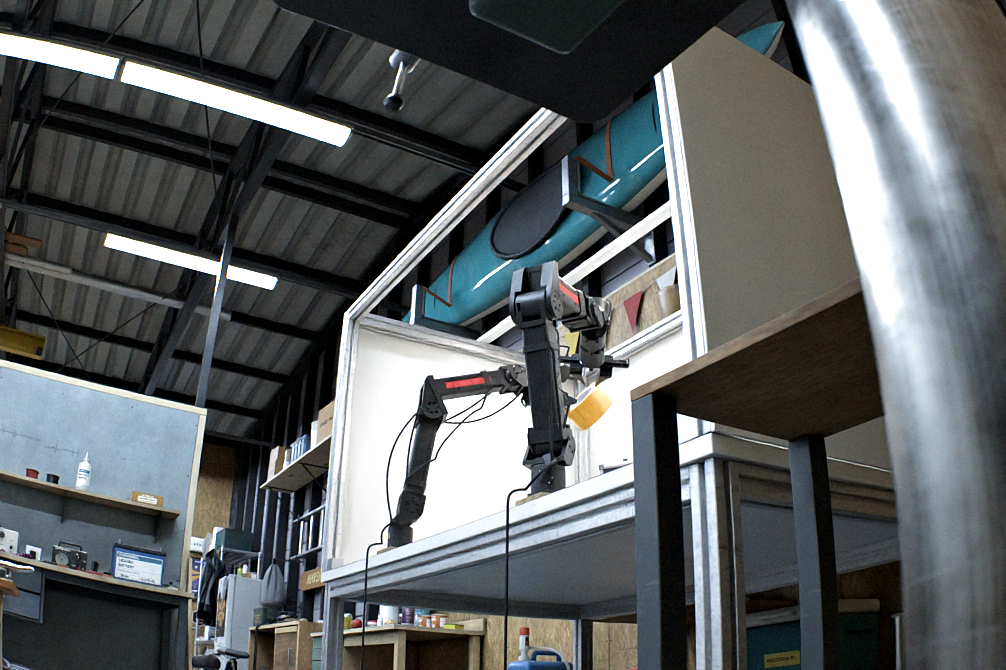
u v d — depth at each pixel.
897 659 1.779
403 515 1.931
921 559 0.140
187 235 6.639
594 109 0.593
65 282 7.131
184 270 6.826
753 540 1.575
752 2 3.580
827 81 0.190
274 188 6.116
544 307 1.492
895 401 0.157
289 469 7.002
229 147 5.734
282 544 7.953
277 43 4.604
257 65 4.894
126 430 4.064
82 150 5.685
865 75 0.172
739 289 1.158
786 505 1.096
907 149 0.158
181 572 3.961
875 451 1.212
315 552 6.693
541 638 3.742
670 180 1.229
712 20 0.501
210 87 3.661
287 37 4.508
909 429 0.150
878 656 2.184
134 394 4.155
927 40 0.159
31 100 4.928
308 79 3.786
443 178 6.078
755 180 1.291
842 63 0.181
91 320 7.686
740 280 1.167
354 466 2.414
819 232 1.345
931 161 0.152
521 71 0.557
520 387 2.197
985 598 0.119
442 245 6.189
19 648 3.294
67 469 3.806
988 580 0.120
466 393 2.134
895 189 0.160
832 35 0.185
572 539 1.308
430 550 1.672
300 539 7.058
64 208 6.072
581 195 3.586
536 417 1.478
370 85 5.084
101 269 6.970
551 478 1.411
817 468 0.800
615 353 2.794
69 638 3.485
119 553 3.445
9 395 3.741
